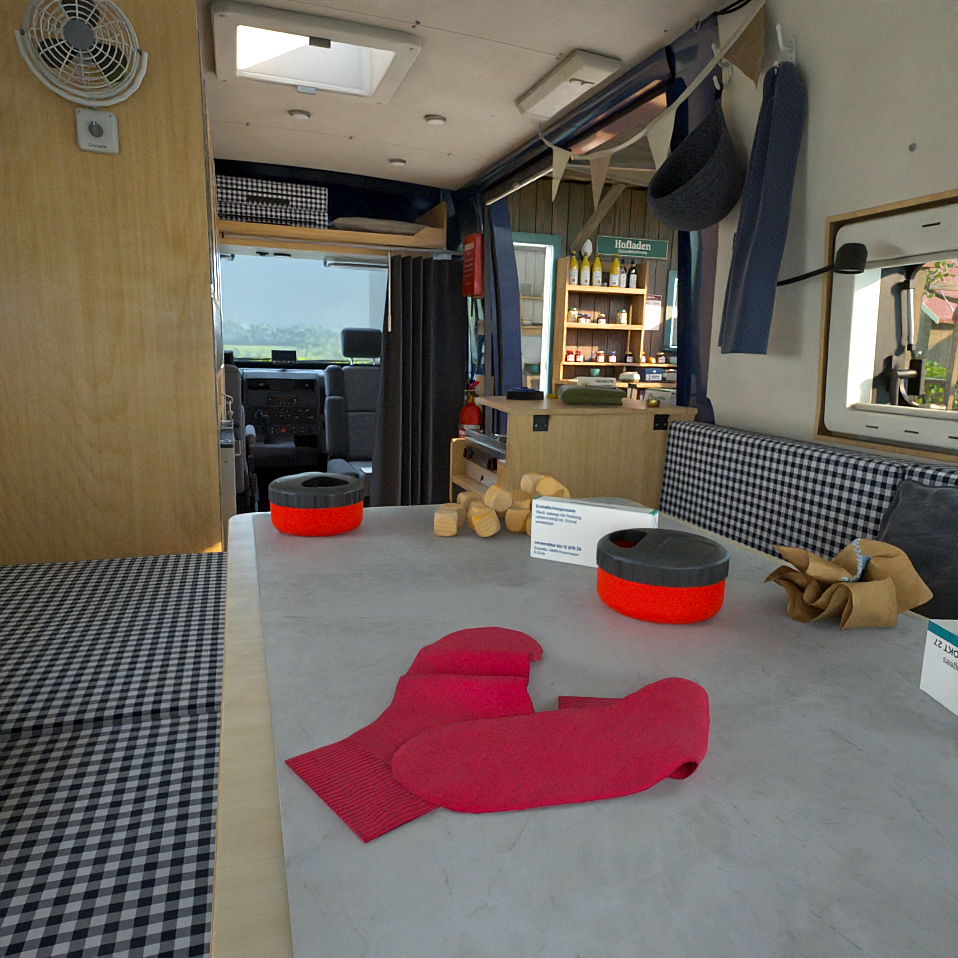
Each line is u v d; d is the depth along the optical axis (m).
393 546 0.748
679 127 1.792
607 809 0.330
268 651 0.487
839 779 0.360
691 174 1.683
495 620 0.553
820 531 1.346
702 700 0.411
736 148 1.603
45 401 1.505
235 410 3.368
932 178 1.194
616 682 0.455
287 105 2.353
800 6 1.373
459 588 0.623
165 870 0.623
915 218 1.236
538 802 0.330
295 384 4.280
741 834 0.317
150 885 0.606
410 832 0.311
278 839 0.309
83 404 1.528
